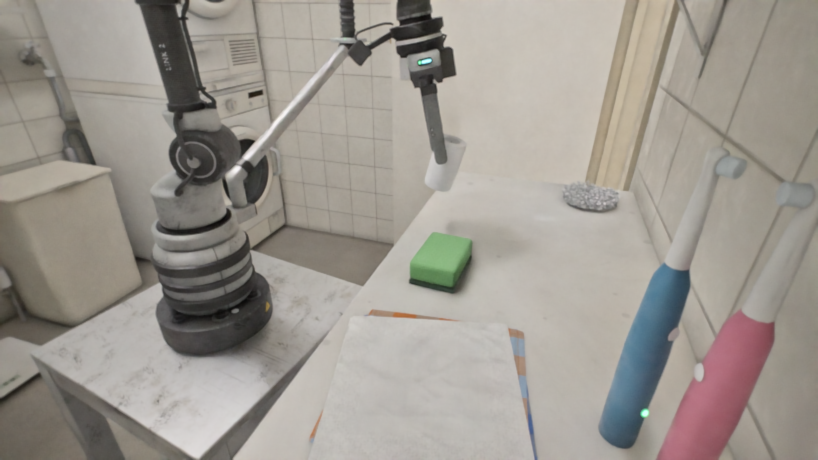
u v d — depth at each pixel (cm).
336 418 34.1
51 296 163.8
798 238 19.4
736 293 35.7
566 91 159.7
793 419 26.5
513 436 32.9
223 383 59.2
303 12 192.7
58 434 128.2
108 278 180.4
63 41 167.4
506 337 42.9
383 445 32.1
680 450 26.2
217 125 56.3
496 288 51.3
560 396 36.9
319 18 191.5
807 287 27.1
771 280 20.6
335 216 239.0
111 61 164.1
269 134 75.3
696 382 24.7
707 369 23.9
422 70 51.7
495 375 38.4
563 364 40.2
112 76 167.3
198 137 54.0
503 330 43.8
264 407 58.5
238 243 64.0
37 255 154.1
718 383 23.3
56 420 132.6
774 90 35.2
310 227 248.7
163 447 53.7
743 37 43.1
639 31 147.9
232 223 63.1
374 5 181.2
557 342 42.9
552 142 169.5
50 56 174.5
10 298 168.0
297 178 235.7
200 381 59.5
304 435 33.2
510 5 151.7
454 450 31.8
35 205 149.6
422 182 192.2
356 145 214.3
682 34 65.3
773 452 27.9
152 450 123.6
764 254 32.5
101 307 179.8
